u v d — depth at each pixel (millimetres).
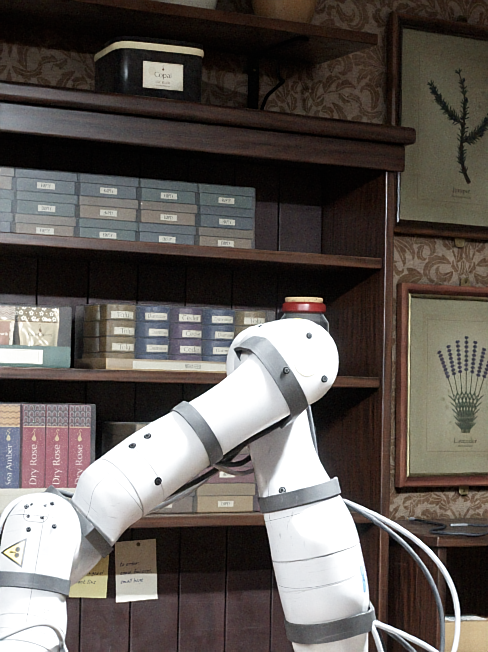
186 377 3026
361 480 3278
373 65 3561
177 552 3268
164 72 3046
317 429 3433
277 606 3374
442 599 3129
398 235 3578
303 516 1627
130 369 3024
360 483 3281
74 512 1493
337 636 1625
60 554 1460
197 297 3307
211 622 3299
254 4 3274
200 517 3031
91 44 3241
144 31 3191
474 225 3651
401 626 3230
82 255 3069
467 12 3687
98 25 3147
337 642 1641
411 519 3478
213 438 1561
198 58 3080
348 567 1626
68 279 3174
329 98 3500
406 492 3567
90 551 1533
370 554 3237
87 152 3201
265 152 3093
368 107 3551
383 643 1644
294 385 1597
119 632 3202
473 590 3615
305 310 3251
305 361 1606
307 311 3253
